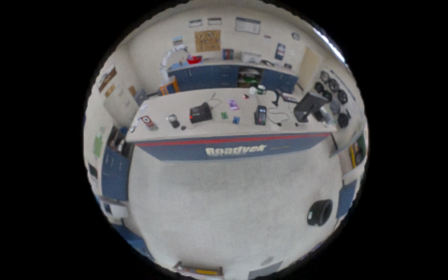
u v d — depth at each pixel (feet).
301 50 4.381
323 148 5.765
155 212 3.499
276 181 4.727
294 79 6.274
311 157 5.393
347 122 3.516
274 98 3.379
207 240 3.049
